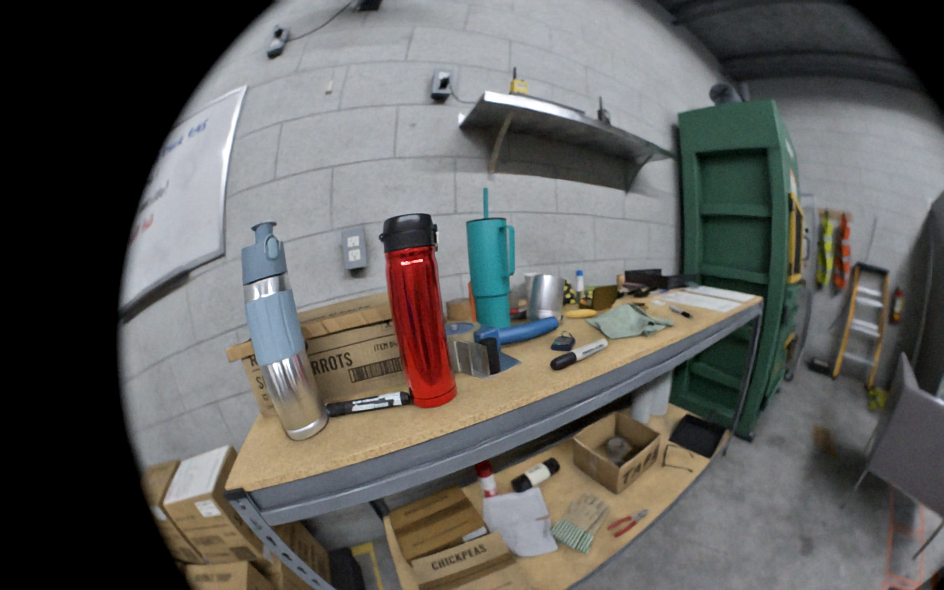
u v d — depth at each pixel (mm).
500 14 545
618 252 1280
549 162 934
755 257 1235
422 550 622
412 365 301
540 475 1054
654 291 1100
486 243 534
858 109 831
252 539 240
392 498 864
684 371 1701
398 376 386
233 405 417
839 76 760
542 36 689
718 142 1088
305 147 413
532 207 952
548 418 384
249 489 135
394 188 647
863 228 1411
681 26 1122
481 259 545
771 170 924
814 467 1034
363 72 410
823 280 1892
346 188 553
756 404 1312
